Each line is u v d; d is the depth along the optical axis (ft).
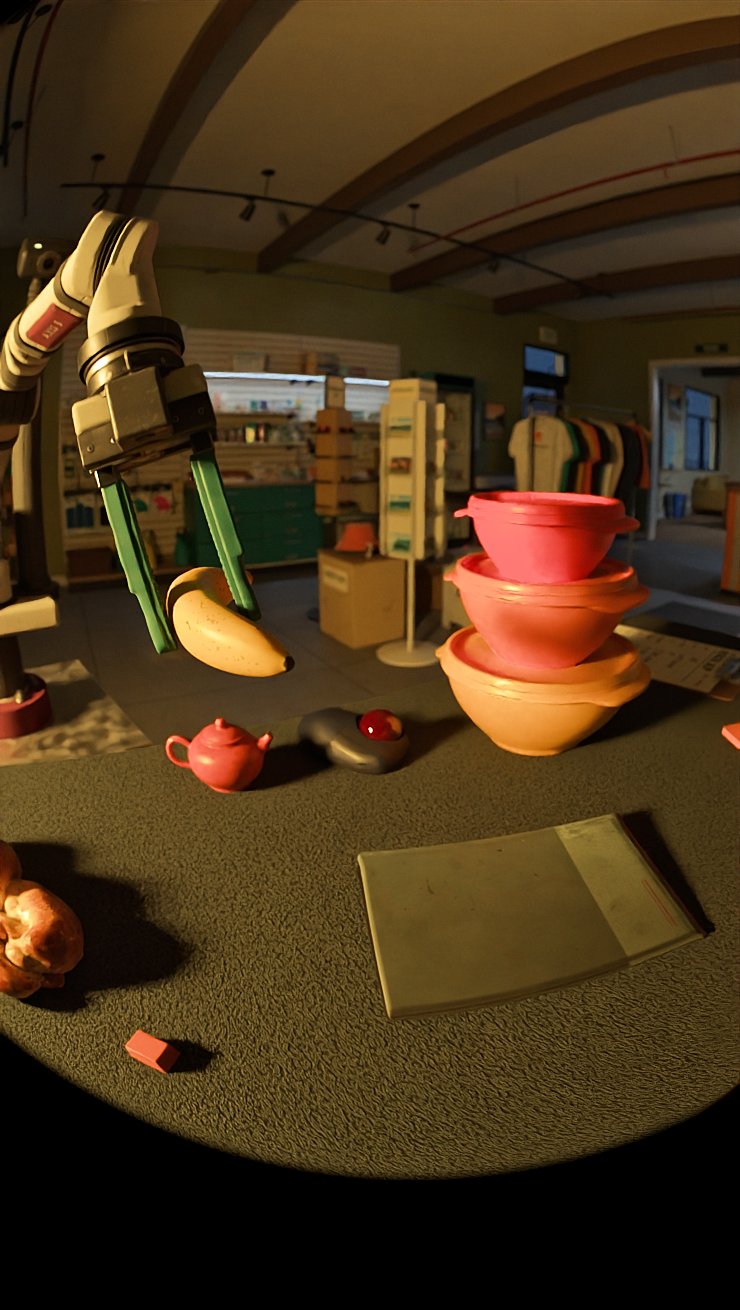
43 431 13.331
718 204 9.402
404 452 9.581
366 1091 0.573
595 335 25.291
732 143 7.512
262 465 17.618
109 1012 0.638
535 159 10.082
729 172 8.773
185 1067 0.544
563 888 1.165
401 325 20.083
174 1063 0.546
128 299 0.929
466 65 6.675
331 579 11.043
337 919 1.130
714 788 1.606
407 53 6.357
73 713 2.352
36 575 2.345
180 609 0.925
